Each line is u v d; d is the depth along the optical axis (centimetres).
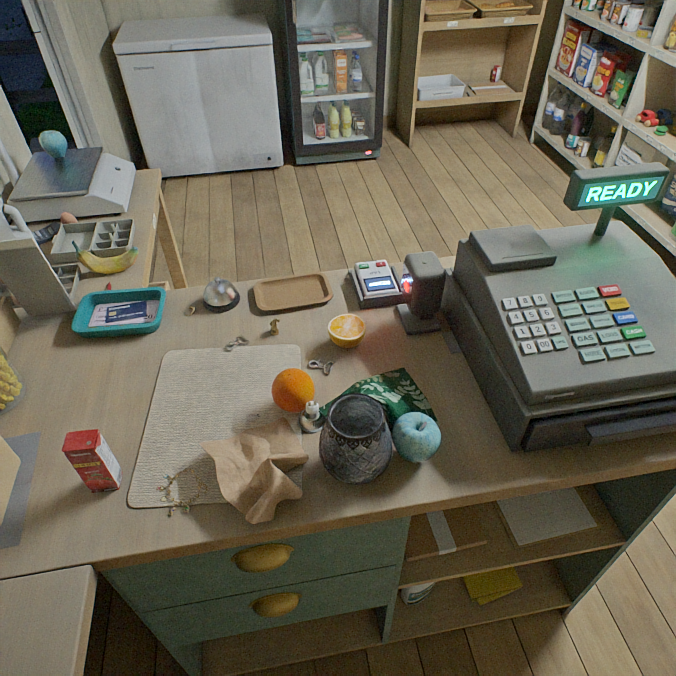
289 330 107.5
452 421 90.2
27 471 84.2
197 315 111.3
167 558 76.7
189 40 292.1
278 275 272.1
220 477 78.5
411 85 355.9
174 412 92.1
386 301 111.5
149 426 90.0
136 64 295.9
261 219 312.3
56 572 72.5
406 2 343.1
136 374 99.2
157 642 148.4
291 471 83.2
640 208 288.3
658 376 80.6
